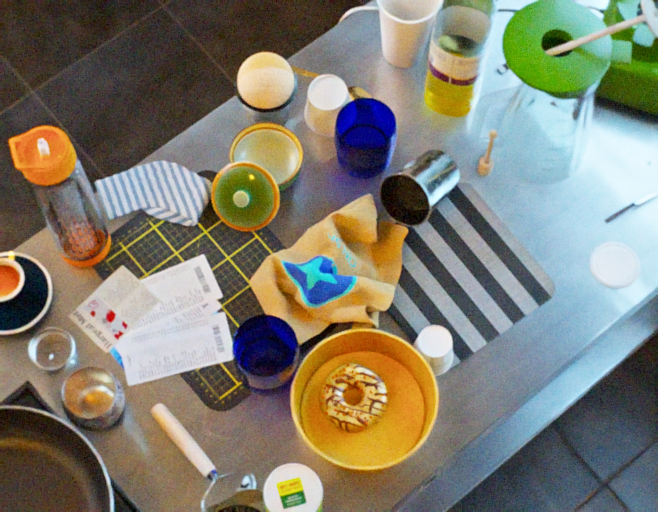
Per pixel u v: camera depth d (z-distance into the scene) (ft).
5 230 8.888
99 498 5.095
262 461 5.590
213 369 5.742
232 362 5.756
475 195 6.092
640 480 8.254
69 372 5.738
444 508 7.508
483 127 6.251
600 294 5.916
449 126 6.251
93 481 5.125
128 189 6.085
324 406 5.558
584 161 6.185
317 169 6.151
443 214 6.051
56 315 5.844
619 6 5.970
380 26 6.471
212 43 9.501
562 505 8.185
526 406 7.754
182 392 5.708
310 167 6.155
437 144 6.212
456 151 6.198
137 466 5.575
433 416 5.458
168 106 9.288
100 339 5.796
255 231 6.009
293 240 6.004
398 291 5.896
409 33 6.047
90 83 9.355
